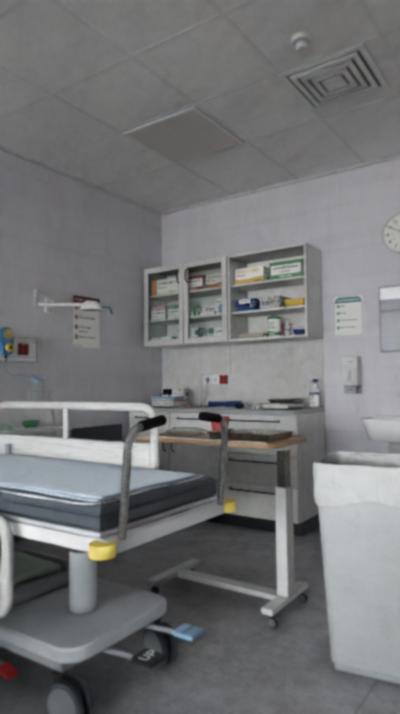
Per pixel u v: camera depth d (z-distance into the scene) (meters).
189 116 3.415
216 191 4.770
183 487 1.932
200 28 2.588
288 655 2.171
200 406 4.755
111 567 3.247
